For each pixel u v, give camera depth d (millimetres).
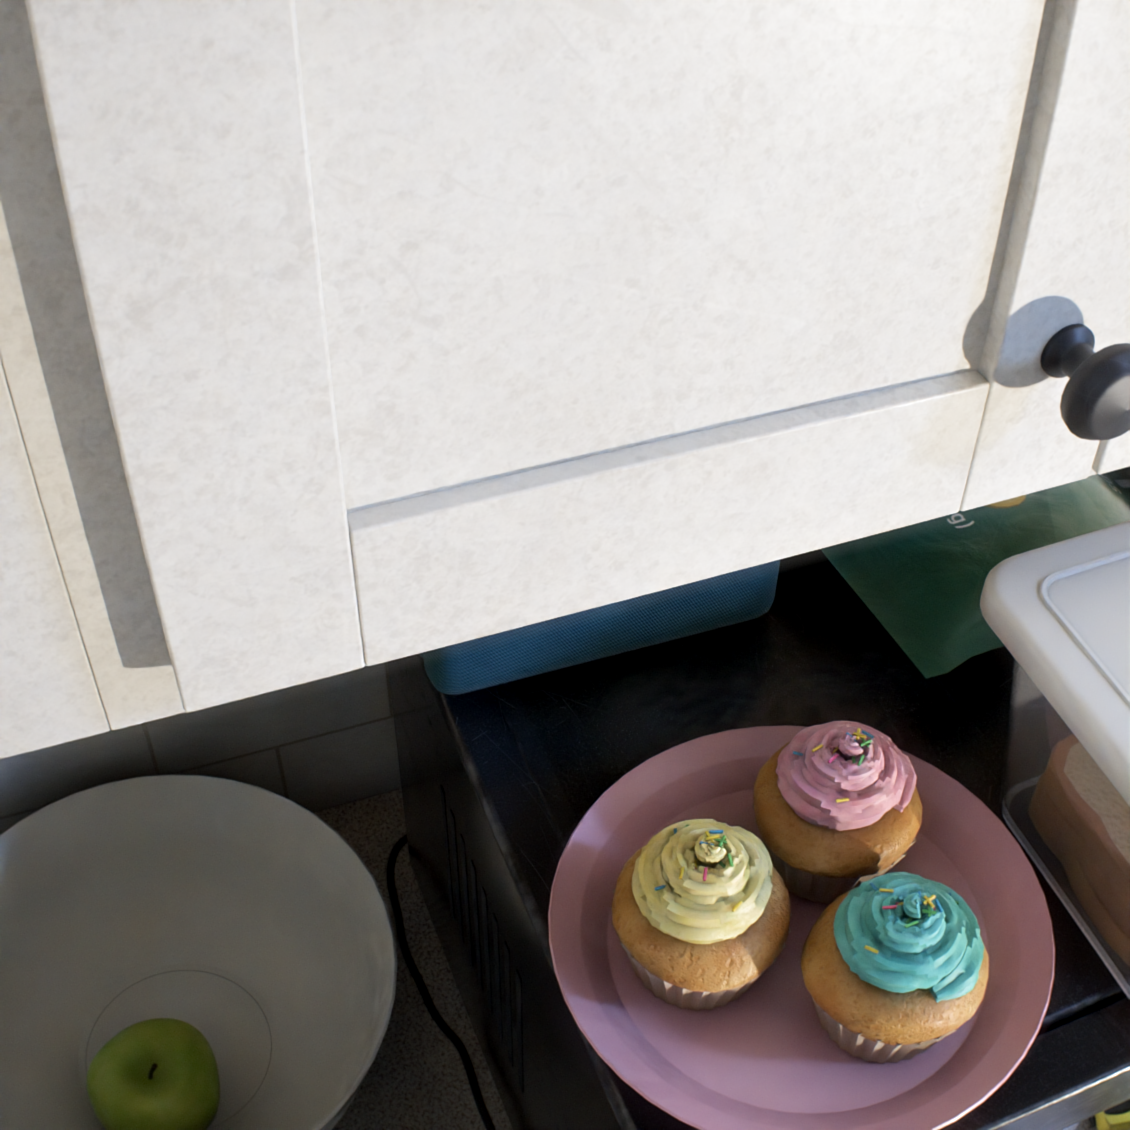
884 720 673
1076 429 443
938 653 651
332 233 350
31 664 423
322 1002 861
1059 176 408
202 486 377
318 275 348
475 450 412
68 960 877
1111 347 432
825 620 719
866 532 485
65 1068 836
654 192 375
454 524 417
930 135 393
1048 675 526
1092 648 531
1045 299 440
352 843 972
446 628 445
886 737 587
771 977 571
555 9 330
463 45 329
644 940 535
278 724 920
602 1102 555
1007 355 451
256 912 902
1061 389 471
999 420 471
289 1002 872
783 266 407
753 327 418
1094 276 441
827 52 363
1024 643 537
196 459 370
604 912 591
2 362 355
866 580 687
